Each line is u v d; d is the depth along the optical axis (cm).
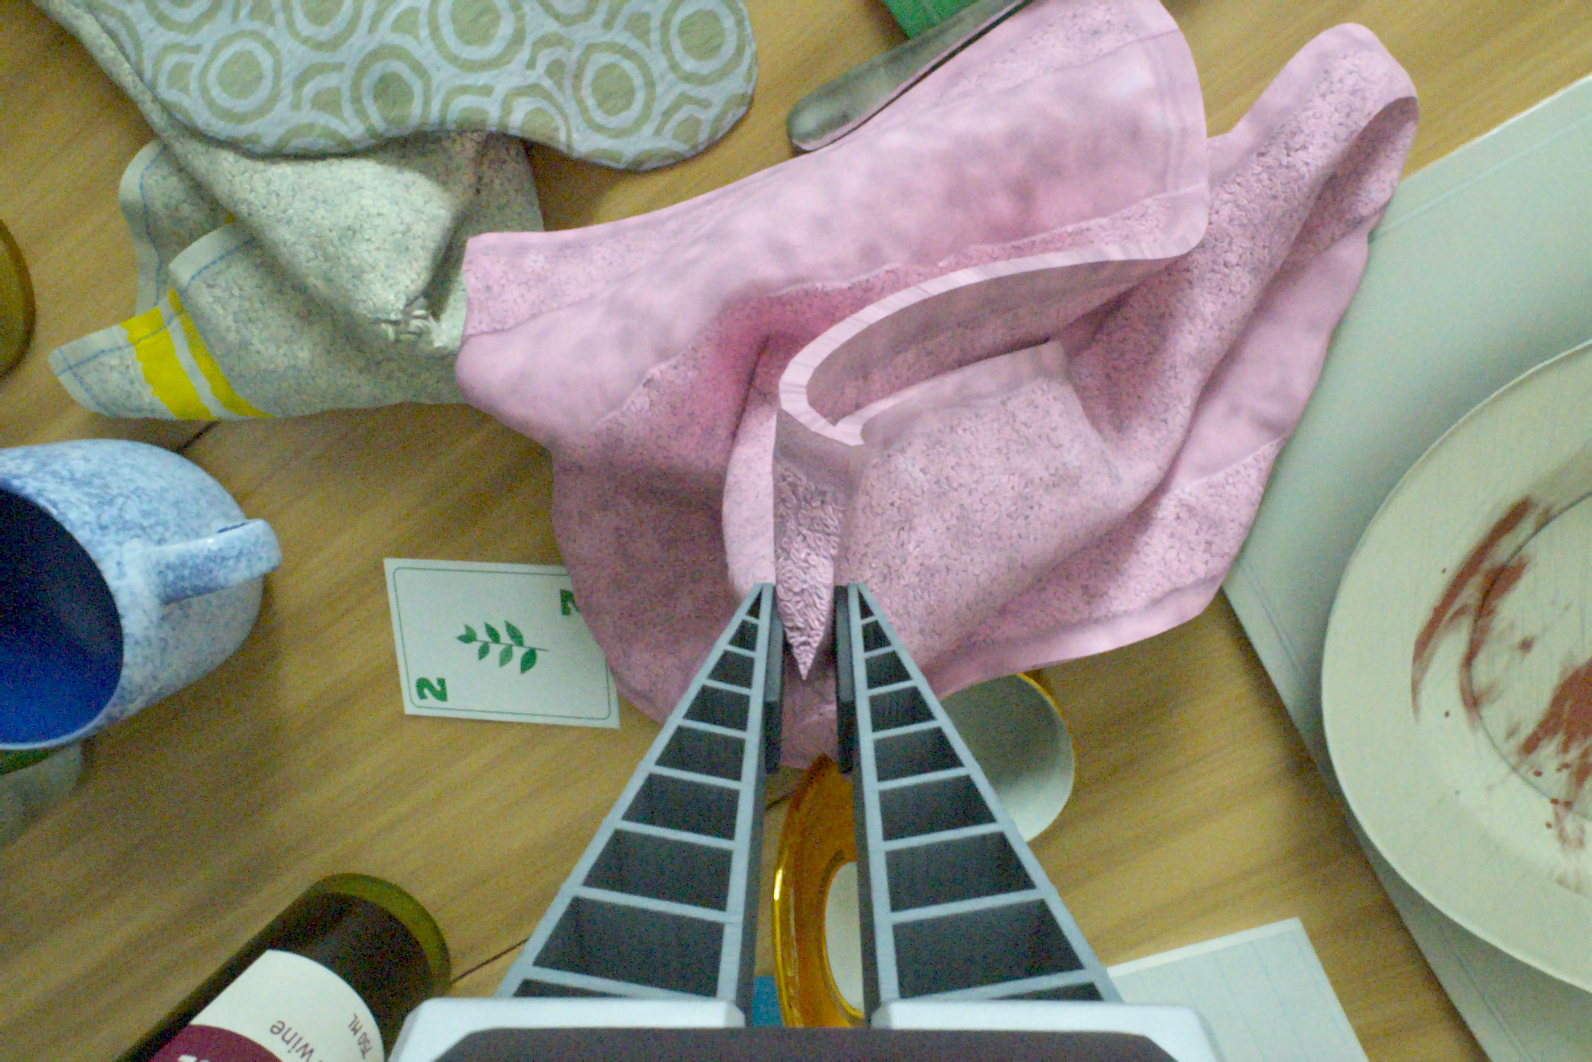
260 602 36.3
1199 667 31.4
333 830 39.8
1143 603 26.7
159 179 31.5
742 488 25.3
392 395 32.4
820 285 24.5
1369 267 26.8
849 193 24.5
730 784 10.7
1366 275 26.9
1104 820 33.4
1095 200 24.7
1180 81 23.7
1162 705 31.9
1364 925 32.7
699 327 24.5
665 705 34.2
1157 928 34.2
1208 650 31.1
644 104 29.6
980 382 19.3
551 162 30.8
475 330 27.3
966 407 19.0
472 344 27.2
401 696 37.4
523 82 27.4
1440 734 28.5
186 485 33.8
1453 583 27.2
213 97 28.2
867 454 16.2
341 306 28.4
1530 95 25.8
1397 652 27.7
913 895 10.2
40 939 44.0
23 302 35.2
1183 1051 7.3
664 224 28.8
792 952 25.6
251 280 31.2
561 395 25.9
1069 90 24.1
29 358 36.2
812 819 28.5
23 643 36.0
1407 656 27.7
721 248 24.6
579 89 29.1
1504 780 29.1
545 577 34.7
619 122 29.8
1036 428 20.7
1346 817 31.2
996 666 25.3
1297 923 32.8
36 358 36.2
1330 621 27.4
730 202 27.9
